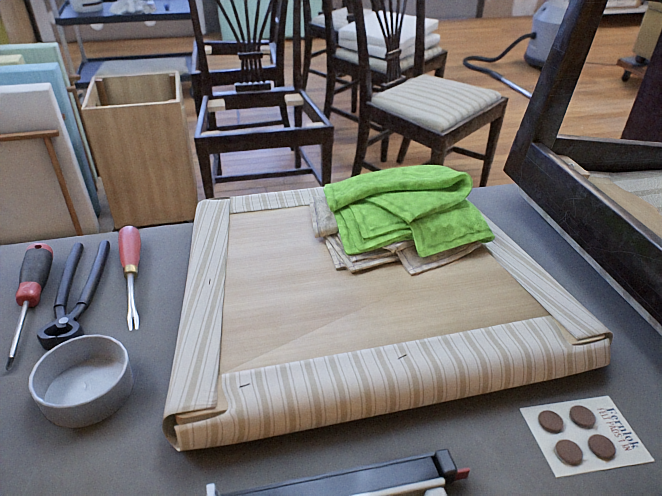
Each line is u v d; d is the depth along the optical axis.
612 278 0.655
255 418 0.480
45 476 0.476
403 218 0.640
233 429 0.477
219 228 0.704
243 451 0.498
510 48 3.707
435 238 0.646
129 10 2.883
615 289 0.661
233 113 3.109
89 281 0.668
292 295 0.602
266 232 0.700
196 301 0.587
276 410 0.483
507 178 2.526
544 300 0.599
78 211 1.937
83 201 1.914
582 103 3.288
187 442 0.471
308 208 0.749
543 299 0.601
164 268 0.712
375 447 0.502
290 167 2.590
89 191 2.041
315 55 3.275
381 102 2.074
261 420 0.481
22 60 1.875
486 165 2.342
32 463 0.486
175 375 0.506
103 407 0.515
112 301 0.660
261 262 0.650
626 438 0.512
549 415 0.527
